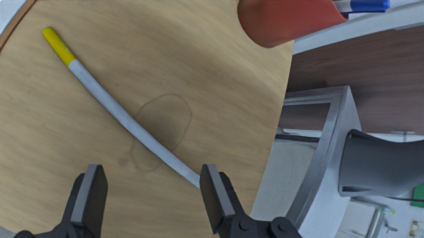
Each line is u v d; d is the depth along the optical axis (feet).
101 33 0.321
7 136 0.202
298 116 3.463
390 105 1.606
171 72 0.418
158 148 0.377
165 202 0.409
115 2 0.329
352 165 1.238
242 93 0.537
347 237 4.135
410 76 1.015
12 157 0.208
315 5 0.322
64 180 0.280
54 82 0.269
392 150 1.018
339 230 4.529
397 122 1.856
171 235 0.413
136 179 0.373
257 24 0.482
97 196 0.219
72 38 0.284
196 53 0.453
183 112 0.437
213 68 0.482
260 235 0.213
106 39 0.329
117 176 0.349
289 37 0.482
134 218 0.364
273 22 0.441
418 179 0.734
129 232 0.353
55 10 0.248
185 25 0.433
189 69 0.444
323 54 1.455
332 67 1.572
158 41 0.397
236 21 0.526
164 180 0.410
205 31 0.466
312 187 1.163
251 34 0.530
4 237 1.201
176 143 0.428
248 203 0.559
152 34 0.388
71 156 0.293
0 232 1.169
